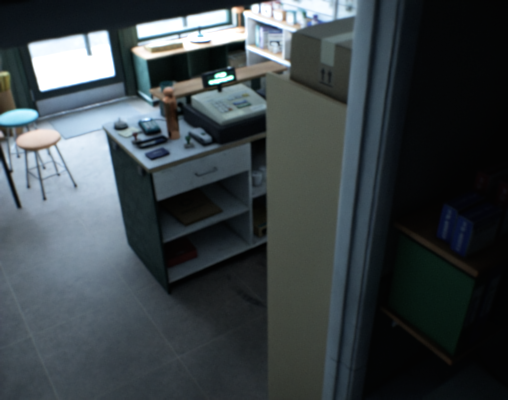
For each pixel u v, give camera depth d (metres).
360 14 1.044
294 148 1.509
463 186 1.412
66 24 0.648
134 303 3.107
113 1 0.665
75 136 5.060
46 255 3.516
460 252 1.162
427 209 1.322
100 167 4.534
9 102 4.960
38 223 3.838
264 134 2.968
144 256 3.326
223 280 3.258
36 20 0.626
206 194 3.343
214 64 6.153
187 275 3.244
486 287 1.208
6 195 4.183
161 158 2.734
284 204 1.663
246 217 3.283
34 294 3.195
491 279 1.196
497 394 1.599
